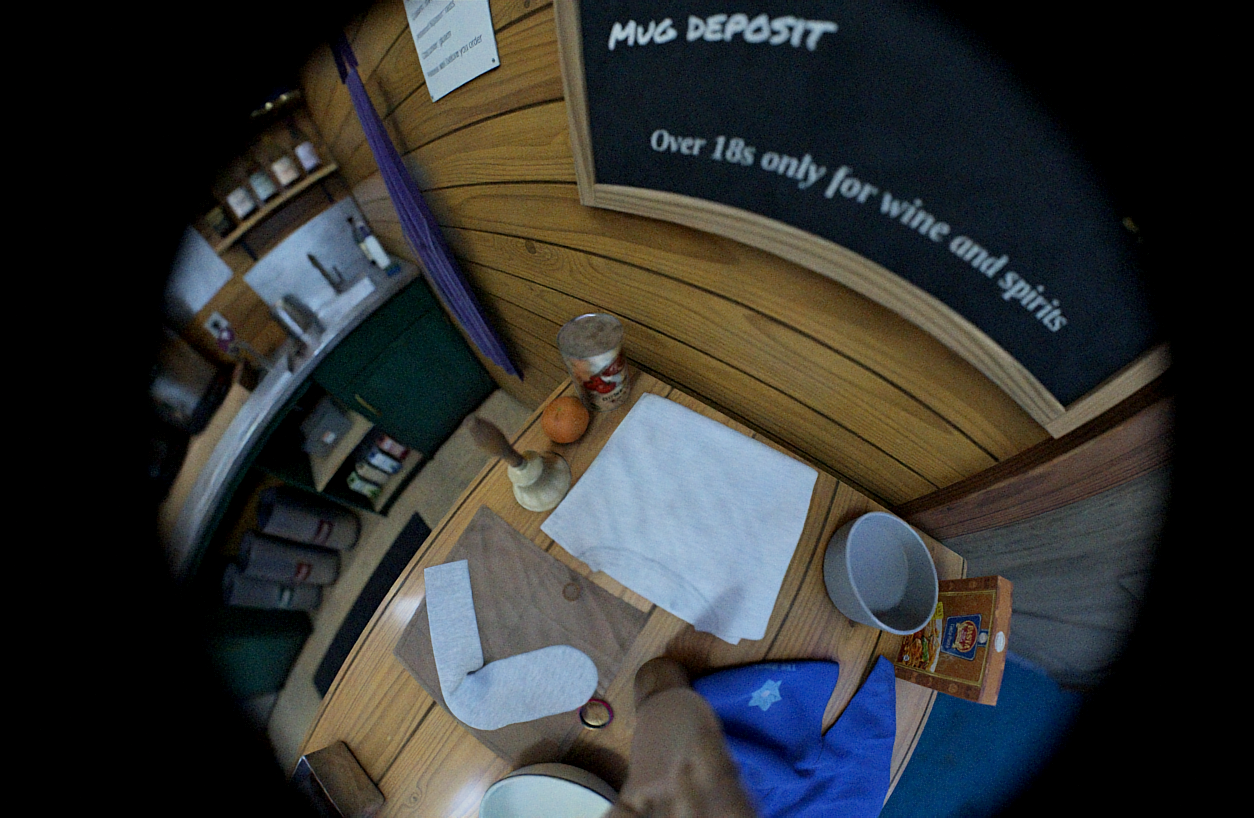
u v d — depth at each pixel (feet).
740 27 0.221
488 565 0.891
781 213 0.533
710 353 1.165
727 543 0.947
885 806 1.391
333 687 0.491
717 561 0.915
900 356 0.656
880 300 0.530
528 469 0.898
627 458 1.105
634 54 0.332
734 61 0.289
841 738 0.556
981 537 1.373
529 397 4.087
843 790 0.436
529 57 0.403
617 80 0.402
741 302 0.876
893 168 0.314
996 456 0.595
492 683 0.668
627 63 0.357
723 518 0.994
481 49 0.370
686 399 1.288
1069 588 0.872
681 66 0.333
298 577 2.181
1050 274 0.215
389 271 2.397
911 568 0.803
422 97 0.580
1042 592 1.161
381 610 0.736
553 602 0.846
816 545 0.961
